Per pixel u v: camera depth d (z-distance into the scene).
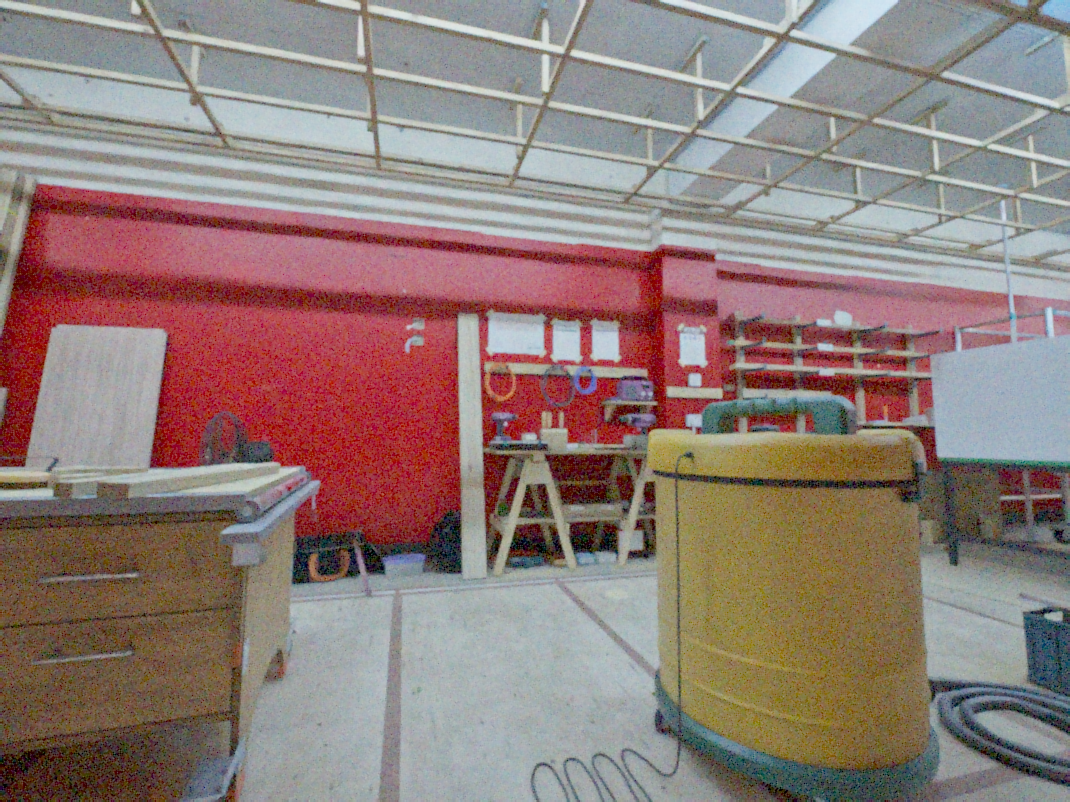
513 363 3.613
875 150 3.669
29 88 2.820
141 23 2.564
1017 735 1.359
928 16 2.134
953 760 1.253
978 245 4.469
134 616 1.045
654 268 3.938
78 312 2.937
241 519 1.028
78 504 0.932
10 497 0.923
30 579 0.994
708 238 3.942
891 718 1.024
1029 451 2.788
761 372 4.174
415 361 3.430
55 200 2.958
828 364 4.368
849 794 0.990
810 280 4.400
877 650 1.031
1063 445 2.645
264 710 1.471
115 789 1.134
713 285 3.914
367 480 3.278
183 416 3.033
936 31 2.213
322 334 3.287
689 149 3.594
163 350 3.003
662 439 1.336
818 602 1.044
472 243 3.614
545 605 2.410
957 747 1.307
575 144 3.624
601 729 1.387
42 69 2.365
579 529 3.630
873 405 4.460
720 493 1.160
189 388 3.055
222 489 1.123
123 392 2.896
